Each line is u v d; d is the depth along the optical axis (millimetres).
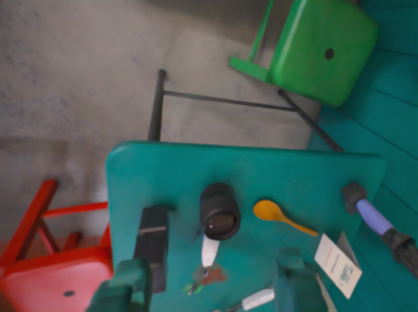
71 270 739
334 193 580
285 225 575
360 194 552
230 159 436
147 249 329
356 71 750
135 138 1051
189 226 477
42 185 978
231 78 1070
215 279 579
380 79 936
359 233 970
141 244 334
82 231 1173
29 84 843
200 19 925
